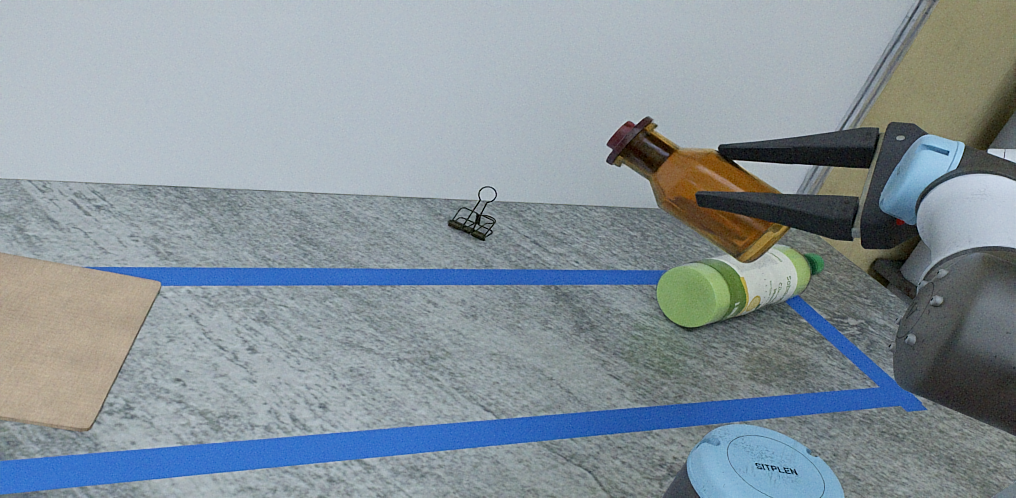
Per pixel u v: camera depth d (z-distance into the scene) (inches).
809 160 29.49
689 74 47.85
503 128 45.78
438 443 31.10
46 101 36.82
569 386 35.92
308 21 38.61
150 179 40.64
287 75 39.83
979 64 57.99
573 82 45.52
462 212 46.49
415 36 40.83
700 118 50.10
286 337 33.95
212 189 41.95
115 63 36.84
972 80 58.72
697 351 40.72
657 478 32.51
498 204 48.38
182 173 41.01
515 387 34.96
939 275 15.92
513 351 37.00
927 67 56.49
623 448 33.47
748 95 50.29
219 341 32.76
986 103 60.67
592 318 40.82
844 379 41.96
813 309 47.30
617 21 44.16
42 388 28.36
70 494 25.41
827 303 48.38
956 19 54.74
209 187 41.95
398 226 43.49
